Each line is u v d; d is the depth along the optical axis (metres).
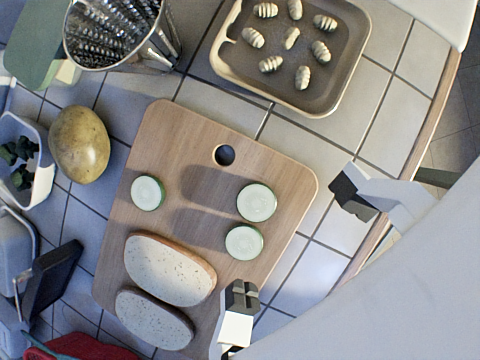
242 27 0.232
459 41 0.204
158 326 0.271
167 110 0.243
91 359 0.277
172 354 0.316
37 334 0.366
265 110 0.250
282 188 0.242
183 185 0.253
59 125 0.209
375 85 0.231
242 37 0.235
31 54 0.204
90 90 0.268
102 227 0.294
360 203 0.083
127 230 0.270
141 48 0.153
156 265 0.256
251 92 0.248
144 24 0.227
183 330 0.267
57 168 0.291
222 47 0.233
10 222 0.295
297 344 0.058
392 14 0.215
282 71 0.236
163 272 0.257
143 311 0.270
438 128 1.022
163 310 0.266
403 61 0.223
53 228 0.308
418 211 0.054
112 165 0.279
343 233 0.259
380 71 0.228
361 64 0.230
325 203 0.257
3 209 0.304
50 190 0.292
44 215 0.307
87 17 0.172
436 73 0.219
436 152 1.042
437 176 0.430
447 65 0.214
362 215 0.086
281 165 0.238
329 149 0.248
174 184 0.254
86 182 0.239
